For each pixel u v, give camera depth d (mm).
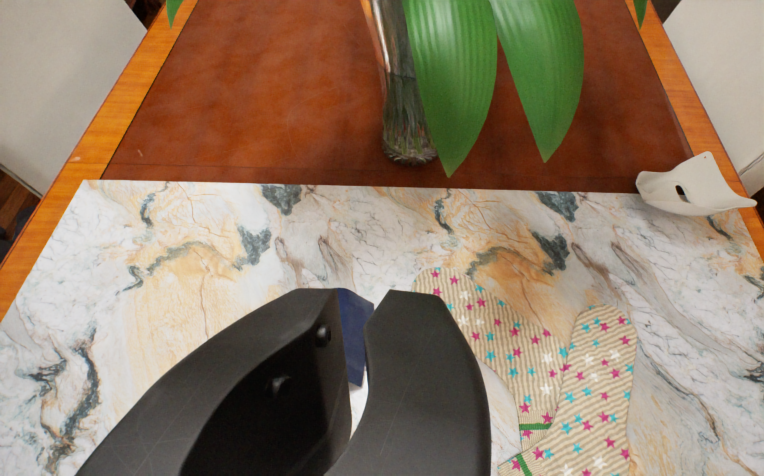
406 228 616
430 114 330
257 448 104
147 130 694
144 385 483
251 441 102
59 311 523
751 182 764
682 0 981
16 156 765
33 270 550
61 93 831
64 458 441
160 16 863
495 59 329
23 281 544
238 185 641
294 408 116
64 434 453
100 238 580
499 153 709
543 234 623
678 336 550
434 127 333
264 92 758
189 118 713
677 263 609
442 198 649
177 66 783
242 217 611
